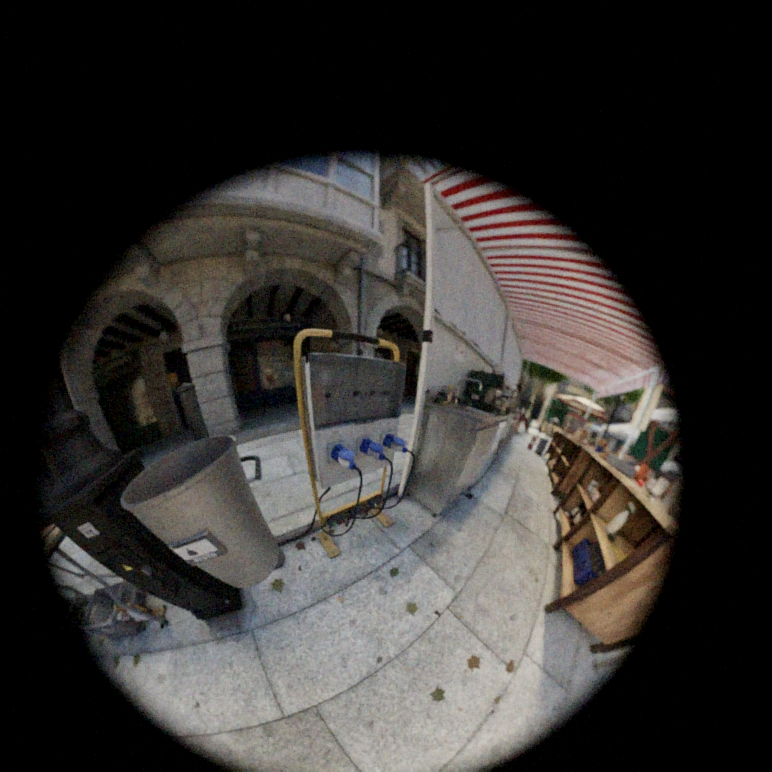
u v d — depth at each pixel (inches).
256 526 14.66
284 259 42.04
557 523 36.46
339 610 24.93
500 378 34.64
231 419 87.41
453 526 43.09
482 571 29.44
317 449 22.11
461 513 47.51
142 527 8.28
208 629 15.32
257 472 14.94
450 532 41.27
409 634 20.38
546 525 37.13
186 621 14.40
